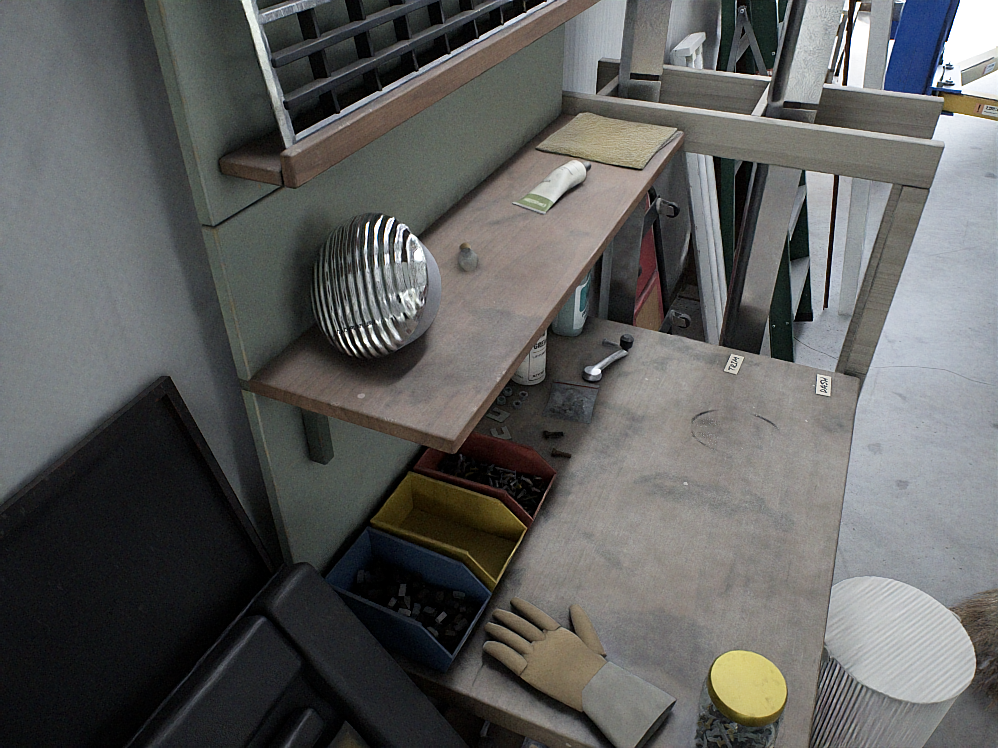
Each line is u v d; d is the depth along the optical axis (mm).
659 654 981
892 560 2251
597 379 1428
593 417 1350
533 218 1058
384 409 732
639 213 1541
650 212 2177
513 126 1215
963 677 1584
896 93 1399
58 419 640
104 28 597
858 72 6131
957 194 4287
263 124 699
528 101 1246
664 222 2852
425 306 747
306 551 951
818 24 1240
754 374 1450
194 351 769
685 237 3398
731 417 1351
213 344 792
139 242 675
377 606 946
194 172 647
